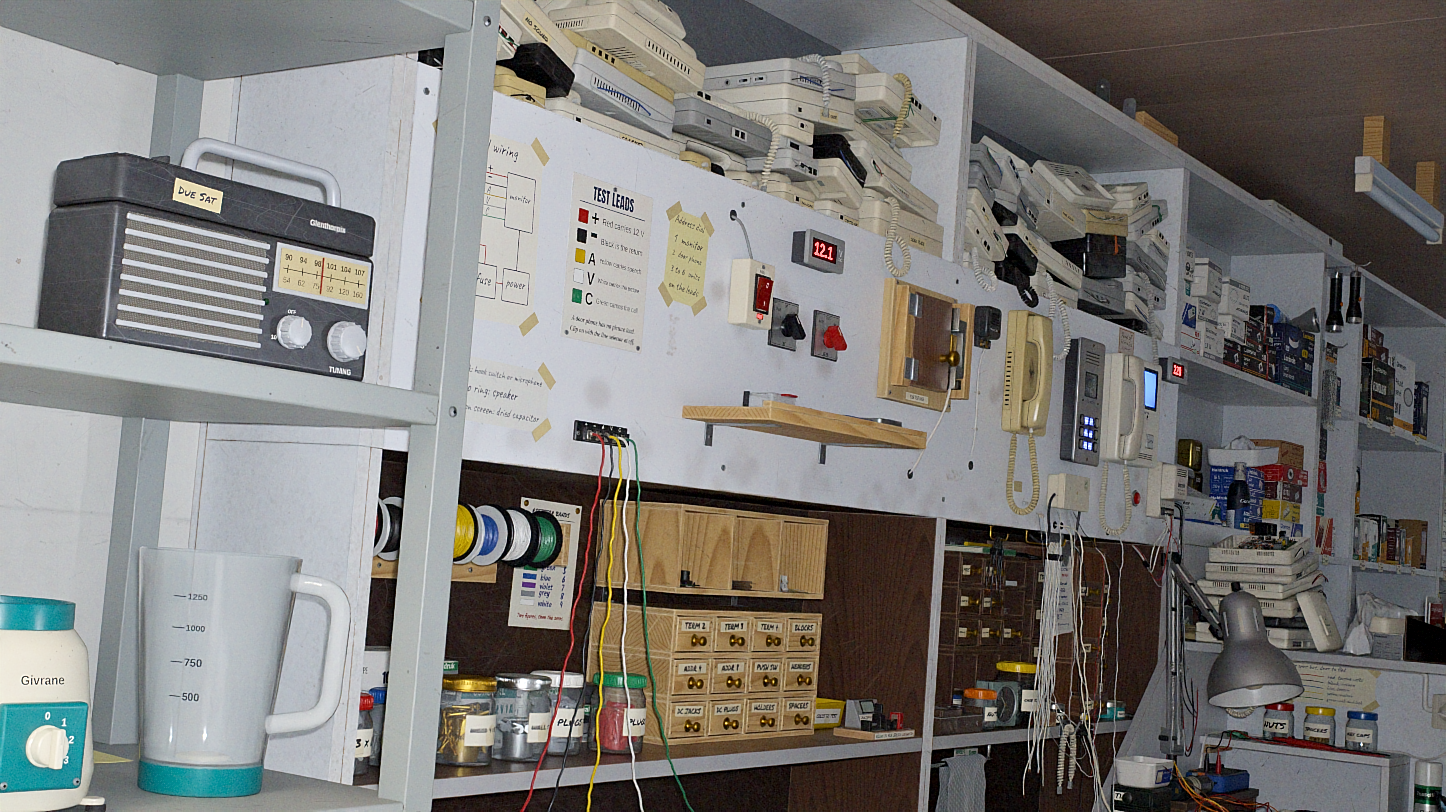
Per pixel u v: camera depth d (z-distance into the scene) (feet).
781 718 8.659
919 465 9.120
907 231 9.049
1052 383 10.412
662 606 8.212
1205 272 12.560
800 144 8.286
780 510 9.497
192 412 5.520
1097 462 10.713
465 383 5.337
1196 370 12.749
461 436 5.326
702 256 7.546
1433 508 17.936
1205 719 12.348
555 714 6.624
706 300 7.579
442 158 5.356
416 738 5.190
